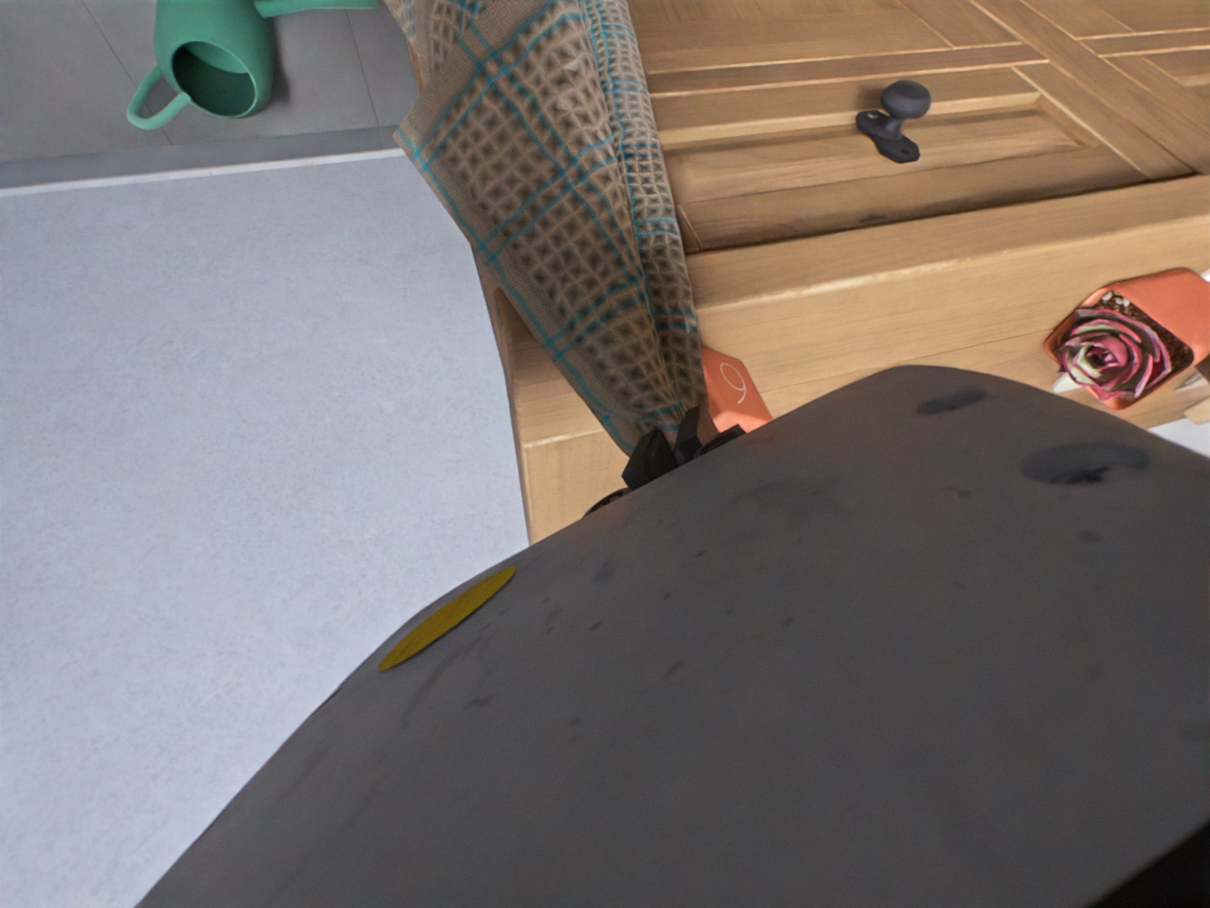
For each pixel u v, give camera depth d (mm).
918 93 287
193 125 798
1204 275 310
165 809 421
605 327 153
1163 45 408
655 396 149
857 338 257
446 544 543
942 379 55
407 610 508
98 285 677
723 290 209
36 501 534
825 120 326
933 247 232
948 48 381
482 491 575
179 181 784
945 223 241
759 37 367
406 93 845
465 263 743
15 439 565
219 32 614
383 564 528
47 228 719
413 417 614
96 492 543
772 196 279
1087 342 291
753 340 232
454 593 89
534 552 79
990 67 373
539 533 351
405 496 566
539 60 151
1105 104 357
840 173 302
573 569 55
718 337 223
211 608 496
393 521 551
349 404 617
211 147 813
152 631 483
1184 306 274
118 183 770
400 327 679
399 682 54
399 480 574
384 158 846
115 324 649
